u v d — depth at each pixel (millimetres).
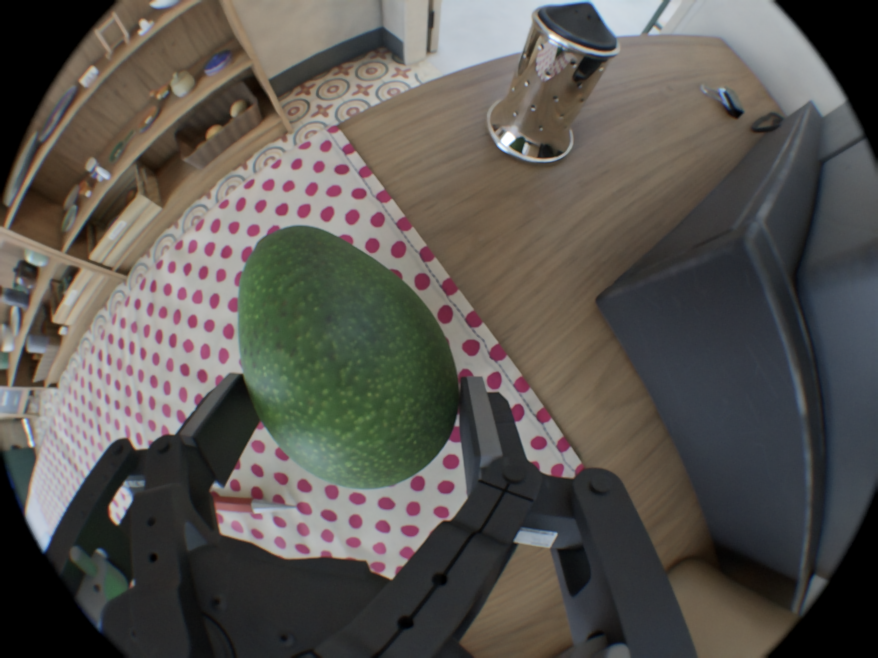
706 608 89
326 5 800
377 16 995
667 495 148
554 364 152
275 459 137
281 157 152
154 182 915
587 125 170
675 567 139
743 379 80
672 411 134
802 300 54
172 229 1044
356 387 77
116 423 128
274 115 1002
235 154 1029
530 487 62
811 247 52
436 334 100
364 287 88
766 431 75
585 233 161
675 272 91
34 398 824
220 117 969
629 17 1443
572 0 1401
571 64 95
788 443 64
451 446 144
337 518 136
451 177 159
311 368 75
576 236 160
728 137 187
